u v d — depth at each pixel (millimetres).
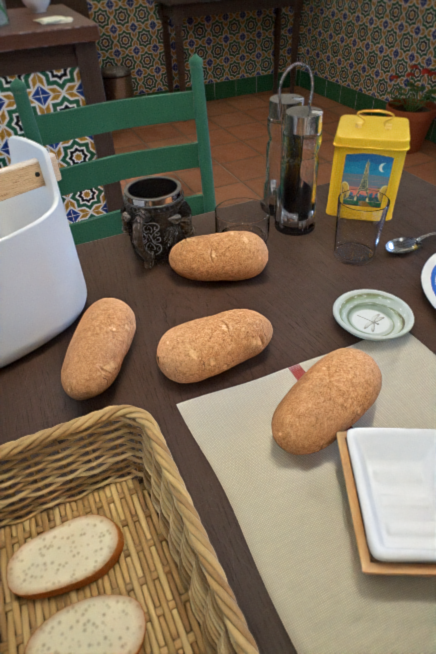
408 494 395
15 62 1462
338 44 3591
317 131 671
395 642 334
